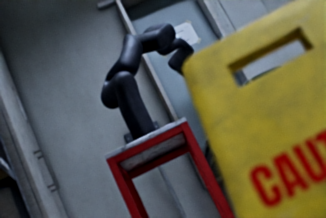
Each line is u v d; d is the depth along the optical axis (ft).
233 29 9.744
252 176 2.015
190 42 9.615
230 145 2.099
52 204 7.262
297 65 2.152
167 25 7.883
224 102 2.188
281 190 1.956
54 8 9.850
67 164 8.931
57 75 9.431
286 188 1.953
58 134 9.093
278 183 1.972
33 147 8.018
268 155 2.031
